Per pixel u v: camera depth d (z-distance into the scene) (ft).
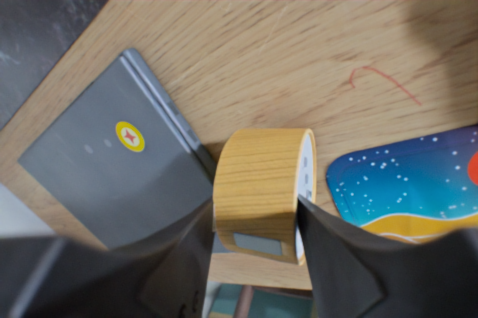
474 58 0.428
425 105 0.496
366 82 0.512
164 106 0.692
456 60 0.439
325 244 0.301
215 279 1.330
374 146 0.584
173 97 0.726
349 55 0.496
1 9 0.772
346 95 0.542
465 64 0.437
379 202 0.661
